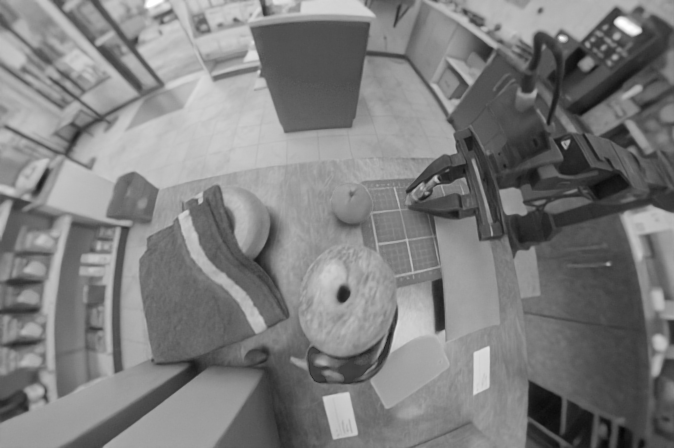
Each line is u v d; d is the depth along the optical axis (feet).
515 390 0.521
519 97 0.196
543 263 2.496
